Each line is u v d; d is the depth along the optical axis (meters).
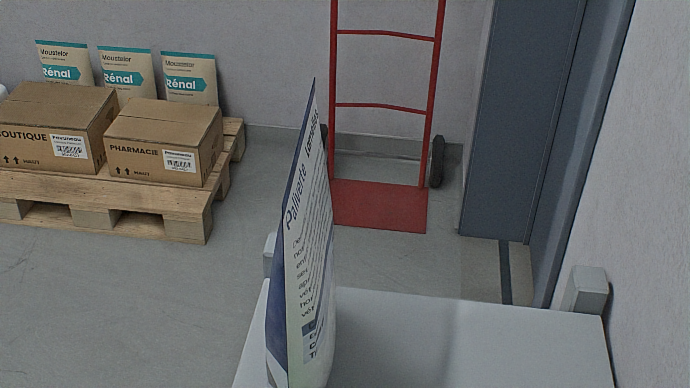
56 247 2.555
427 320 0.710
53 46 2.767
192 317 2.322
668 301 0.573
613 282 0.724
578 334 0.701
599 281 0.716
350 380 0.652
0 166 2.667
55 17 2.835
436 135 2.825
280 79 2.874
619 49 0.772
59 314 2.316
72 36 2.876
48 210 2.675
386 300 0.729
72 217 2.585
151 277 2.454
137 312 2.331
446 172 2.964
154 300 2.374
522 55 2.211
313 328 0.565
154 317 2.317
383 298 0.731
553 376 0.662
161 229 2.611
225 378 2.141
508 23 2.156
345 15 2.680
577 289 0.710
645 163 0.663
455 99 2.830
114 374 2.141
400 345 0.685
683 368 0.531
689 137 0.564
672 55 0.620
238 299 2.388
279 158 3.007
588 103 0.852
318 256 0.578
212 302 2.374
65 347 2.214
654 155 0.640
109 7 2.780
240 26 2.759
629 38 0.754
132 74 2.765
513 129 2.368
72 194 2.557
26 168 2.659
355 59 2.781
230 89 2.931
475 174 2.491
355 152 2.870
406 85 2.821
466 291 2.445
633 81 0.725
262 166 2.961
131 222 2.636
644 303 0.628
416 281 2.475
